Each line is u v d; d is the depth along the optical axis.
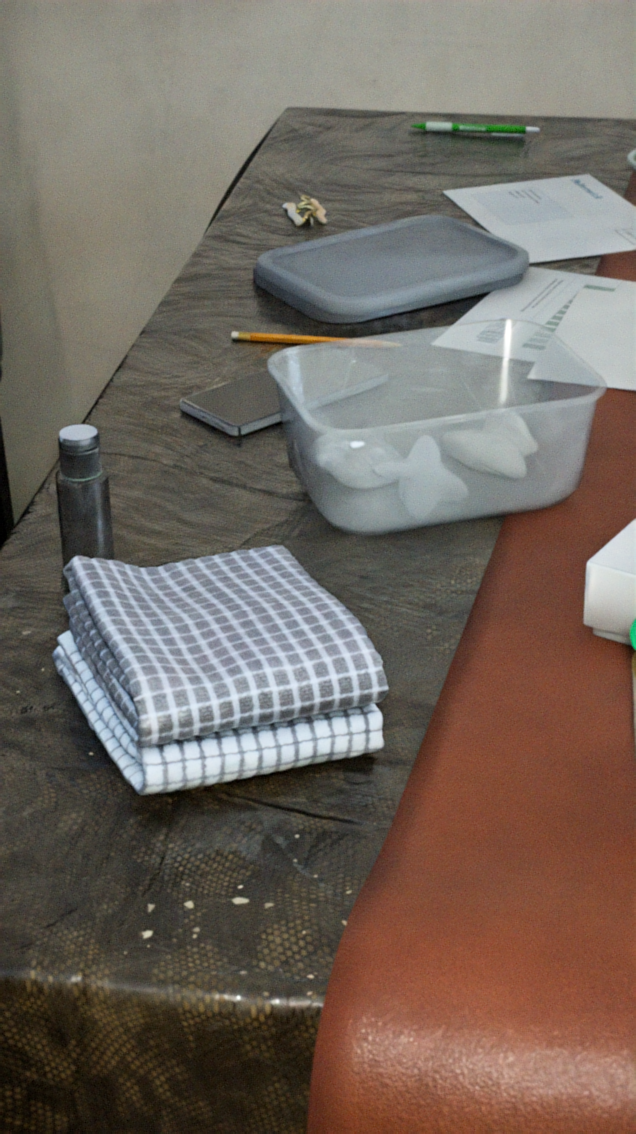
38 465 2.718
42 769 1.113
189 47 2.393
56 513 1.387
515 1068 0.906
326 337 1.661
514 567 1.312
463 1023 0.918
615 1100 0.897
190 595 1.161
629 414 1.526
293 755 1.089
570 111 2.325
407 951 0.947
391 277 1.739
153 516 1.388
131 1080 0.966
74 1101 0.982
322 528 1.368
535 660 1.207
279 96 2.396
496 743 1.127
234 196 2.008
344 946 0.951
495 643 1.226
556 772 1.100
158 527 1.373
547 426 1.509
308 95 2.387
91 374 2.633
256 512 1.391
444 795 1.082
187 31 2.384
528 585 1.290
